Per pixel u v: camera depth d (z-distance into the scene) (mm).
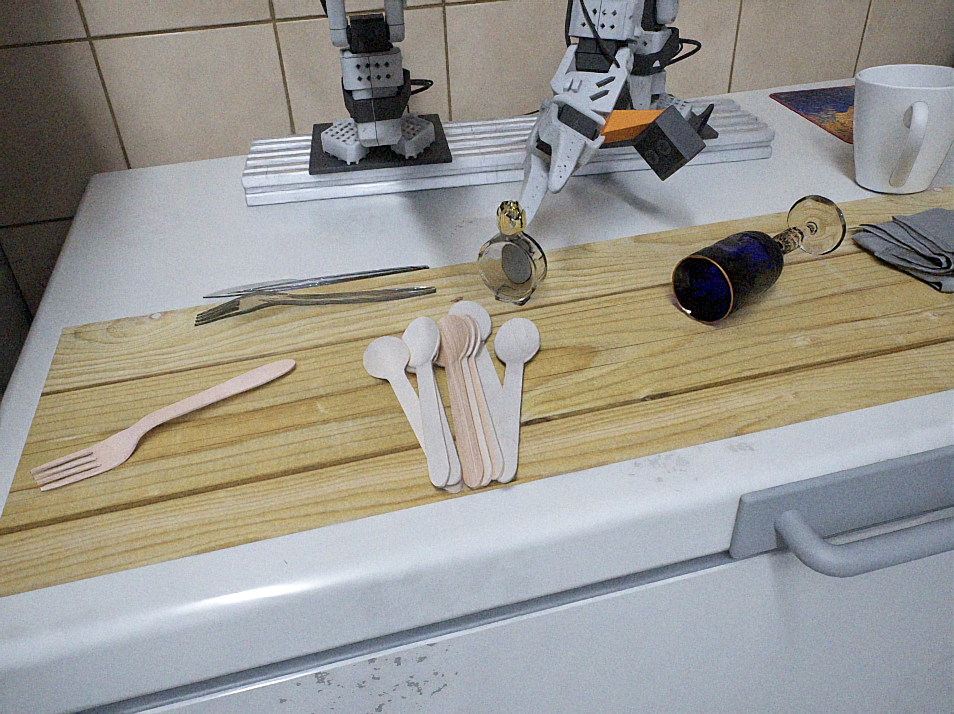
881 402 467
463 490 420
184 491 428
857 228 657
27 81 854
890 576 519
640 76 710
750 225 670
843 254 621
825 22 1060
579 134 579
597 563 424
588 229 684
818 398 472
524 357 509
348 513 410
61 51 847
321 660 420
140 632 365
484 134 809
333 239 688
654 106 763
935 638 586
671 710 542
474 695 470
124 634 364
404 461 441
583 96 609
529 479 426
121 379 519
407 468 436
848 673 581
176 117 913
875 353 508
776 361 505
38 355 553
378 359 510
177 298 613
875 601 532
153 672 380
